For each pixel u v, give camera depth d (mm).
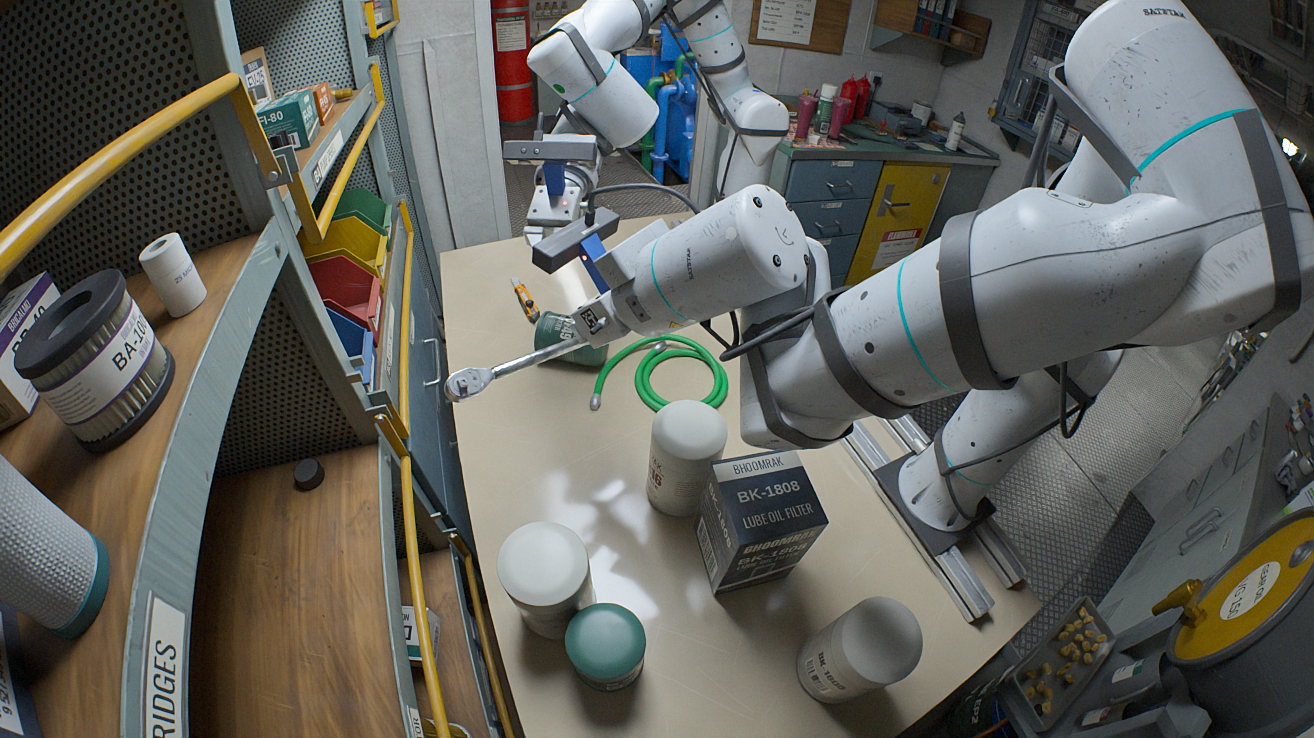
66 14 136
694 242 404
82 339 145
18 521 77
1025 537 1447
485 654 770
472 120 1555
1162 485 1399
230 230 364
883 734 475
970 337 233
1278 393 834
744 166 995
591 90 616
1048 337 198
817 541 698
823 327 342
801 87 1943
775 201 394
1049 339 199
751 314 458
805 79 1919
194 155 299
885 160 1738
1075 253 175
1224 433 1090
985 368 236
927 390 286
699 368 966
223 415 242
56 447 164
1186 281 132
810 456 820
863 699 515
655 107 686
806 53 1825
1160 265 141
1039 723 602
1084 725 569
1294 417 704
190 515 181
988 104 1935
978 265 222
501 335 1002
